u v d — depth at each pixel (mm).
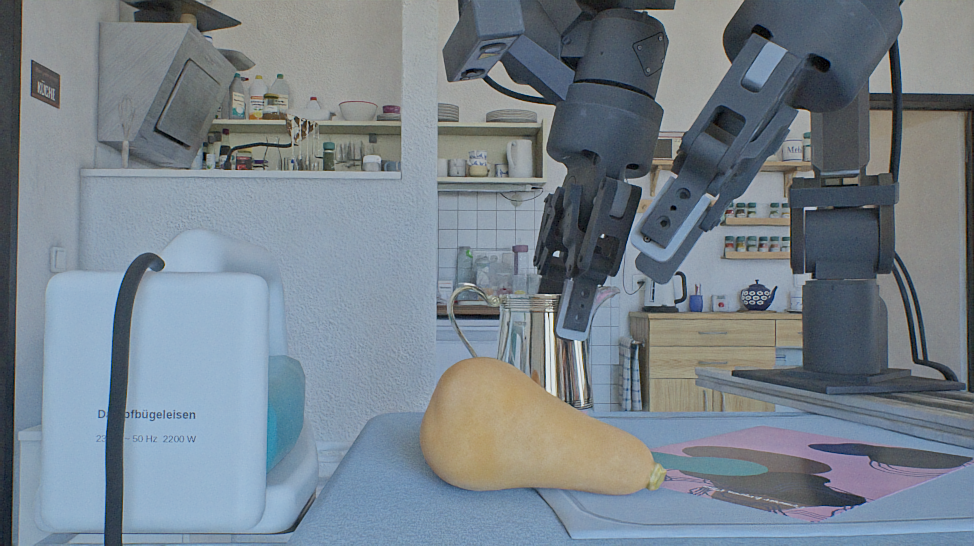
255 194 2721
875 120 5401
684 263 4092
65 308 347
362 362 2719
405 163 2741
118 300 317
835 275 693
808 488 403
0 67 2262
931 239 4577
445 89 4074
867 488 404
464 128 3883
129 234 2704
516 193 4065
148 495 346
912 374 4733
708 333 3634
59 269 2539
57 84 2532
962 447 515
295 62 4052
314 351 2714
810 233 696
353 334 2720
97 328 347
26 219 2360
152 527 348
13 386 2275
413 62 2751
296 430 420
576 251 509
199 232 404
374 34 4069
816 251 695
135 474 346
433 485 412
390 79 4066
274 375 427
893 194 671
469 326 3453
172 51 2839
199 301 349
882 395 648
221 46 4042
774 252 4023
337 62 4059
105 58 2830
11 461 2267
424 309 2730
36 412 2423
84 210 2701
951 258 4414
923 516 354
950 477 432
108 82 2829
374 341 2722
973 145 4298
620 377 3898
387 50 4069
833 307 685
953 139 4405
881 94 4137
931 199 4580
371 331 2723
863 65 378
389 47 4070
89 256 2697
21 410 2339
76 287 348
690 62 4120
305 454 436
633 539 324
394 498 386
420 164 2743
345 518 352
